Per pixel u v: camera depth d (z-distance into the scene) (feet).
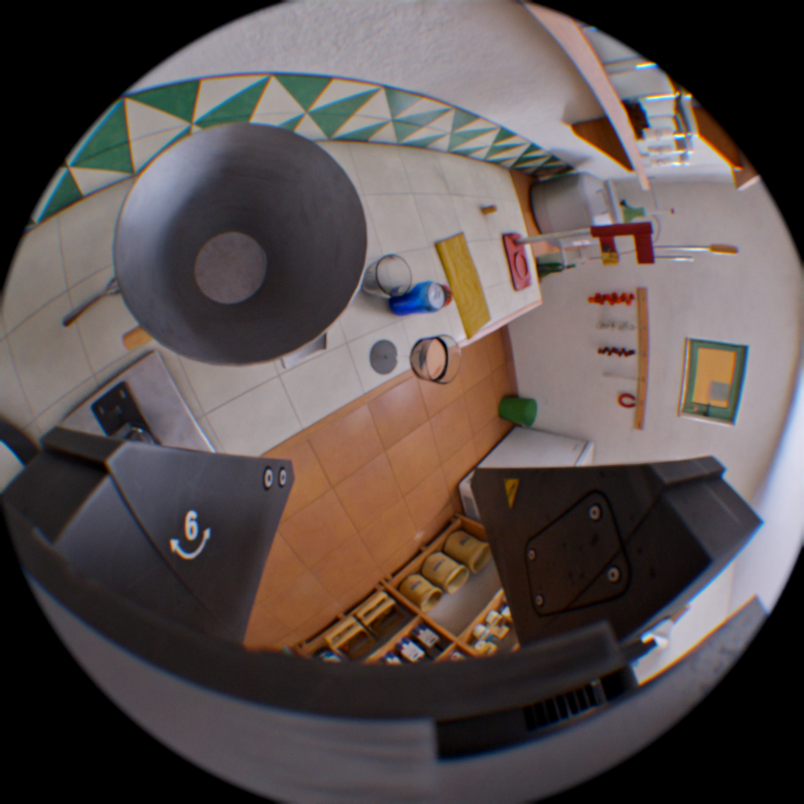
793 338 1.969
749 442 3.462
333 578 5.459
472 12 0.401
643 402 5.595
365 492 5.730
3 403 0.451
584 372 6.648
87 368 0.852
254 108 0.817
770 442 2.941
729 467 4.043
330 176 0.580
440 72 0.896
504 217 2.835
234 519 0.202
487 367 7.814
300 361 1.673
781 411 2.580
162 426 1.141
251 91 0.672
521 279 3.101
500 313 2.941
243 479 0.225
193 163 0.383
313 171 0.567
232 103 0.695
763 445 3.124
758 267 2.201
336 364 1.833
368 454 5.655
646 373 5.272
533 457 7.501
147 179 0.303
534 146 2.095
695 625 2.898
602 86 0.360
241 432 1.490
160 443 1.117
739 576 2.769
